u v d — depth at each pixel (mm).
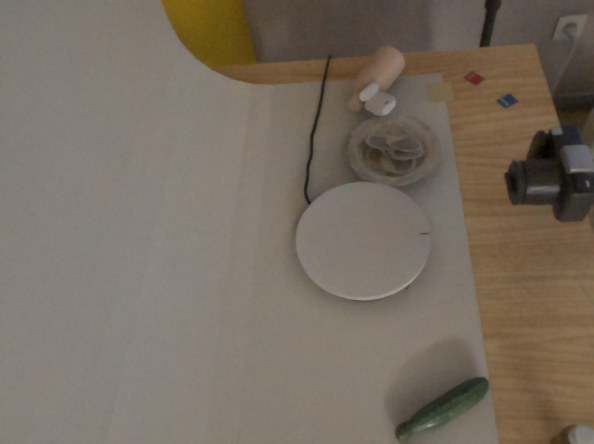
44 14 561
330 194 815
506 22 1592
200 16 1161
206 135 921
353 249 756
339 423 666
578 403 645
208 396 700
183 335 731
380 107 894
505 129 896
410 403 668
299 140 939
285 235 832
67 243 586
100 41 678
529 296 728
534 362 679
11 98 504
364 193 808
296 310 759
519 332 702
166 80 882
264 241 831
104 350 641
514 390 663
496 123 905
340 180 878
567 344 686
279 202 869
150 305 721
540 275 743
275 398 693
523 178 646
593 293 719
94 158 651
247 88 1019
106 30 695
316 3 1566
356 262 744
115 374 647
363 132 899
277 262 807
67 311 581
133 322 693
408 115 938
